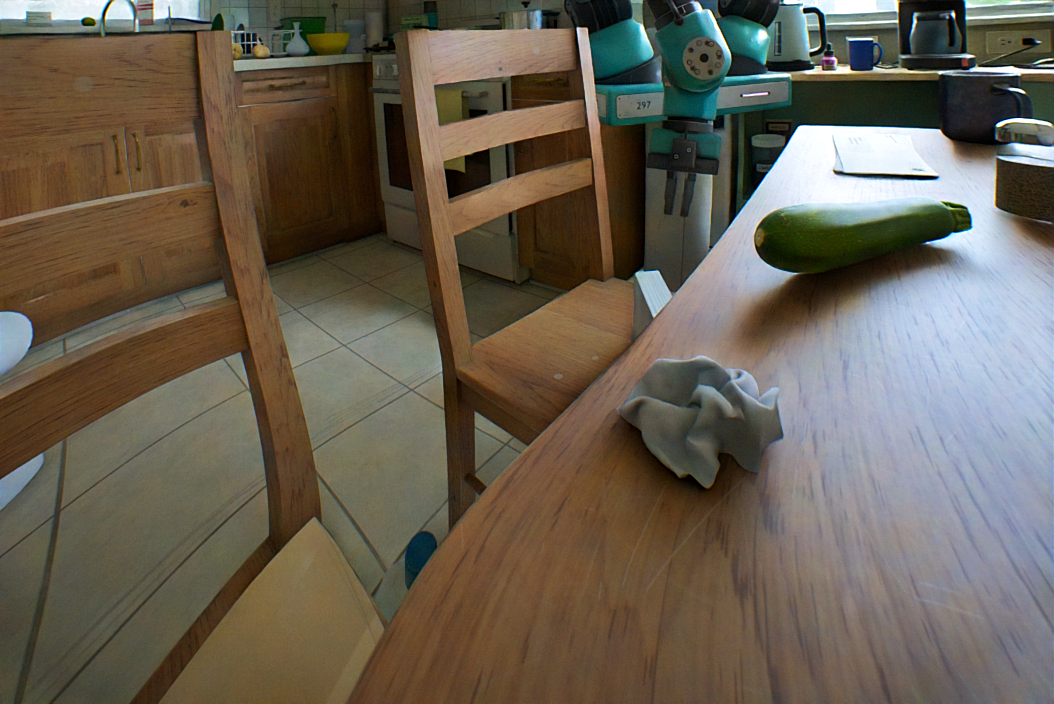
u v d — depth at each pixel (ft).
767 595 0.413
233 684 0.791
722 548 0.440
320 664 0.785
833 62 4.418
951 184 1.415
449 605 0.407
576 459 0.552
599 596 0.408
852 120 4.944
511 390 1.927
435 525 2.493
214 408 3.419
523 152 5.663
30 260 0.933
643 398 0.597
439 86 6.310
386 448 3.080
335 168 7.077
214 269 5.674
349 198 7.236
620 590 0.411
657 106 3.343
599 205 2.997
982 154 1.723
